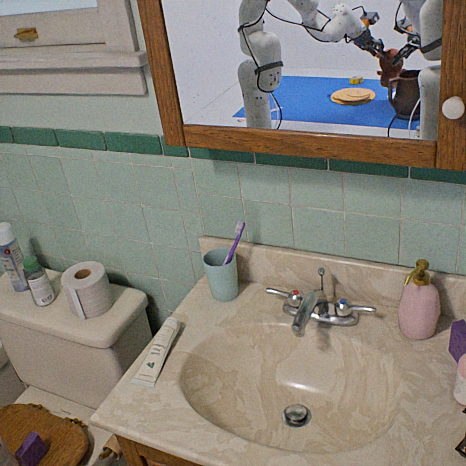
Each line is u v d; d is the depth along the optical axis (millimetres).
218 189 1227
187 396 1089
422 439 902
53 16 1243
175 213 1323
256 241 1262
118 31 1106
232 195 1219
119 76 1165
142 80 1149
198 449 948
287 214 1183
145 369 1112
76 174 1400
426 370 1024
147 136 1227
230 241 1289
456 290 1086
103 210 1429
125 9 1066
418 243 1083
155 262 1452
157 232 1386
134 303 1456
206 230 1310
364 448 905
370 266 1147
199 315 1242
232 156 1157
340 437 1077
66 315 1445
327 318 1159
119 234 1453
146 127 1229
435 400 964
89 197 1426
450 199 1003
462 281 1069
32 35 1298
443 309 1124
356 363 1126
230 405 1170
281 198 1167
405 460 874
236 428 1120
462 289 1078
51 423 1533
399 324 1105
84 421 1587
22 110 1371
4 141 1447
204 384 1167
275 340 1204
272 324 1192
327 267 1196
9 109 1390
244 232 1263
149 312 1581
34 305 1497
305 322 1067
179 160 1230
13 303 1517
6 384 1988
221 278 1227
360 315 1173
